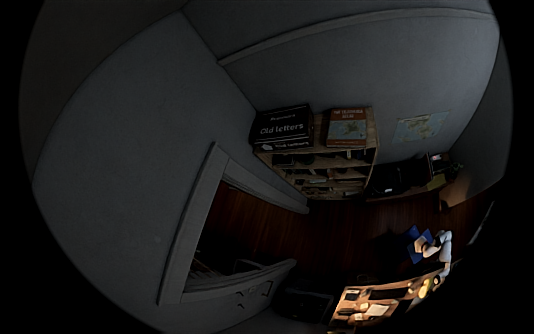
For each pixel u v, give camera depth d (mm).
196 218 594
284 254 1688
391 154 1261
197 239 549
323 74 835
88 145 274
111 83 385
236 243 2114
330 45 690
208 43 854
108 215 256
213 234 2404
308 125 885
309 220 1979
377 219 1435
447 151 932
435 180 857
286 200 1450
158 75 587
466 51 279
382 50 600
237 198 2872
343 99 929
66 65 123
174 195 555
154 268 289
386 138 1094
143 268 246
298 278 1201
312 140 915
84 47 165
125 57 437
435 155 1027
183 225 510
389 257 879
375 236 1263
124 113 433
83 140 258
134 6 254
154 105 561
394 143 1112
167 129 604
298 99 1038
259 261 1676
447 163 761
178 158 626
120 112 417
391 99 796
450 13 229
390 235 1132
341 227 1652
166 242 420
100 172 294
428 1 285
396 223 1204
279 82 968
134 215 356
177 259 403
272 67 893
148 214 413
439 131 799
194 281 459
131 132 451
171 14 637
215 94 899
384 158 1350
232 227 2407
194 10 687
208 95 850
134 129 464
